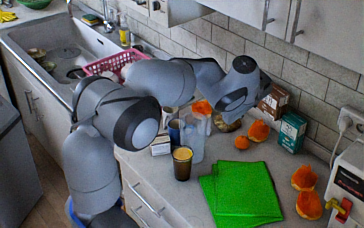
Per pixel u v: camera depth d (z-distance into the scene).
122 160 1.460
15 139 1.990
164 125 1.551
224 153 1.502
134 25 2.200
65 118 1.934
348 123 1.280
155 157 1.469
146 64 0.825
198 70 1.111
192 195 1.323
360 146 0.962
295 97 1.491
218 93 1.081
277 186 1.371
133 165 1.430
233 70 1.075
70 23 2.562
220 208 1.264
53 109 2.035
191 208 1.277
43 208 2.258
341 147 1.413
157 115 0.780
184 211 1.266
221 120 1.618
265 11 0.977
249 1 1.063
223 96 1.076
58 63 2.404
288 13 0.981
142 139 0.753
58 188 2.387
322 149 1.472
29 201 2.196
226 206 1.270
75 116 0.821
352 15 0.853
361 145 0.965
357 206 0.928
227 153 1.502
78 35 2.568
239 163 1.449
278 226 1.231
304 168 1.376
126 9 2.201
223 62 1.735
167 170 1.415
